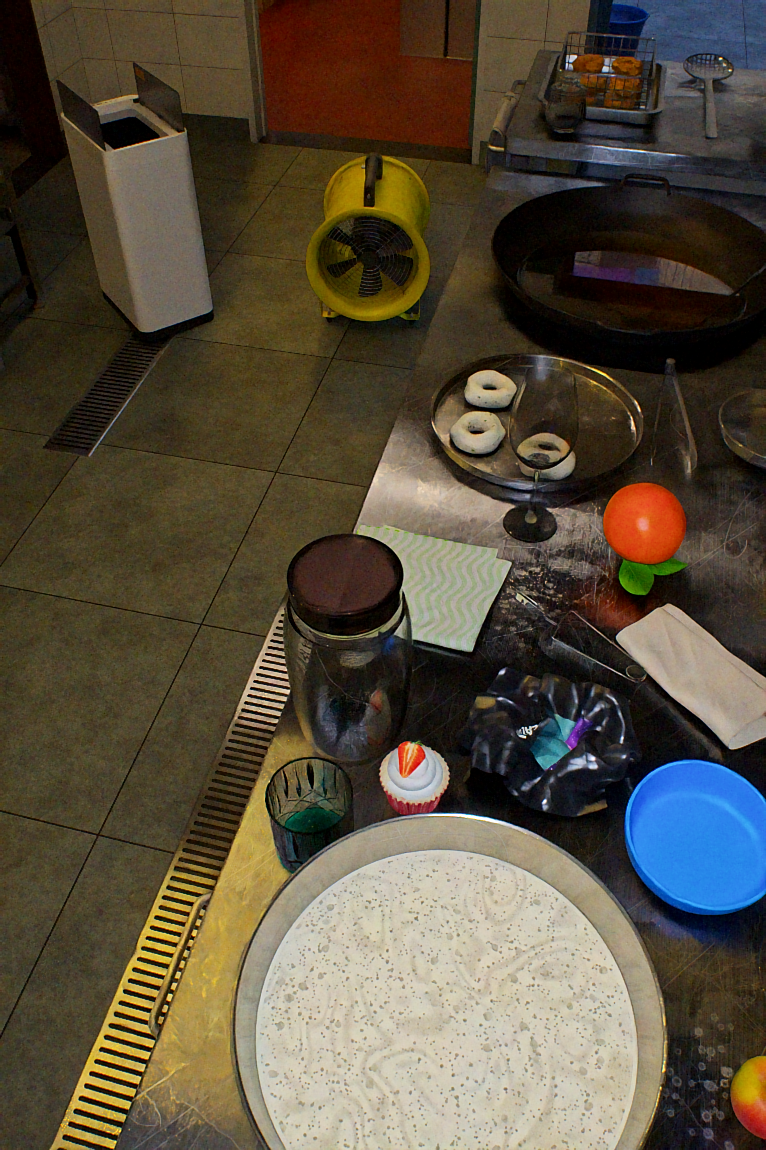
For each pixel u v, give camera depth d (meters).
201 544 2.438
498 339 1.644
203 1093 0.781
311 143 4.122
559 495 1.281
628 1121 0.711
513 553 1.207
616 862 0.921
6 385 2.913
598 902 0.806
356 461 2.659
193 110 4.091
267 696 2.109
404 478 1.306
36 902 1.786
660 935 0.871
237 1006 0.733
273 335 3.092
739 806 0.944
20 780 1.967
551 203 1.938
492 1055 0.747
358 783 0.982
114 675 2.153
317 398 2.859
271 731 2.049
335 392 2.879
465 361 1.495
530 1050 0.750
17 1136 1.514
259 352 3.026
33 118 3.942
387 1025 0.763
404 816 0.842
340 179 3.105
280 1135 0.708
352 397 2.861
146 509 2.528
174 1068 0.794
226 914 0.886
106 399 2.855
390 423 2.775
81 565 2.388
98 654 2.194
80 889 1.805
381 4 5.467
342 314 3.046
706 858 0.915
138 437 2.736
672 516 1.117
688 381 1.459
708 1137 0.756
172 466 2.647
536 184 2.056
